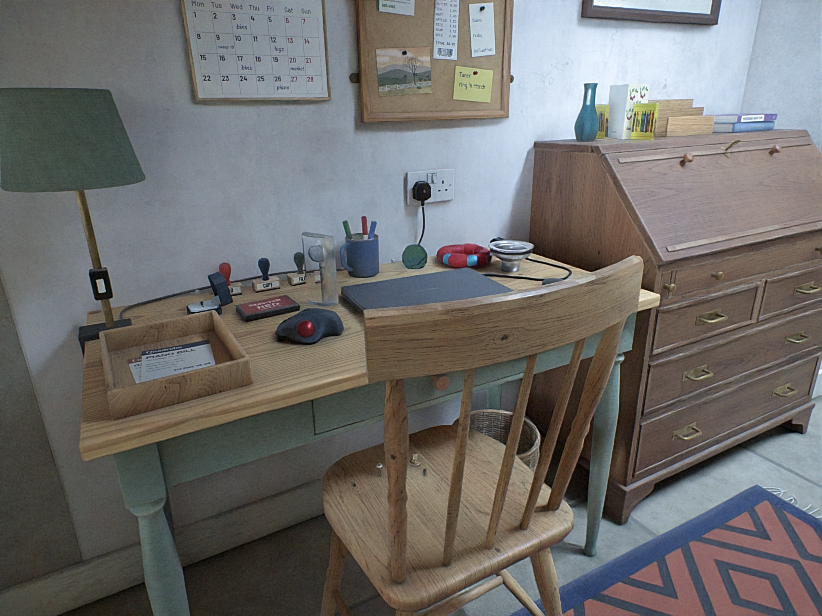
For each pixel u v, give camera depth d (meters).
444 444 1.158
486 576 0.856
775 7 1.850
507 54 1.439
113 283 1.162
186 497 1.393
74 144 0.843
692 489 1.678
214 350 0.927
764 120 1.758
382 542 0.899
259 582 1.378
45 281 1.103
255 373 0.857
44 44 0.995
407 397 0.968
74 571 1.292
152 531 0.808
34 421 1.168
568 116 1.623
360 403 0.922
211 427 0.805
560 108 1.600
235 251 1.266
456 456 0.724
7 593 1.234
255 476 1.472
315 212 1.332
